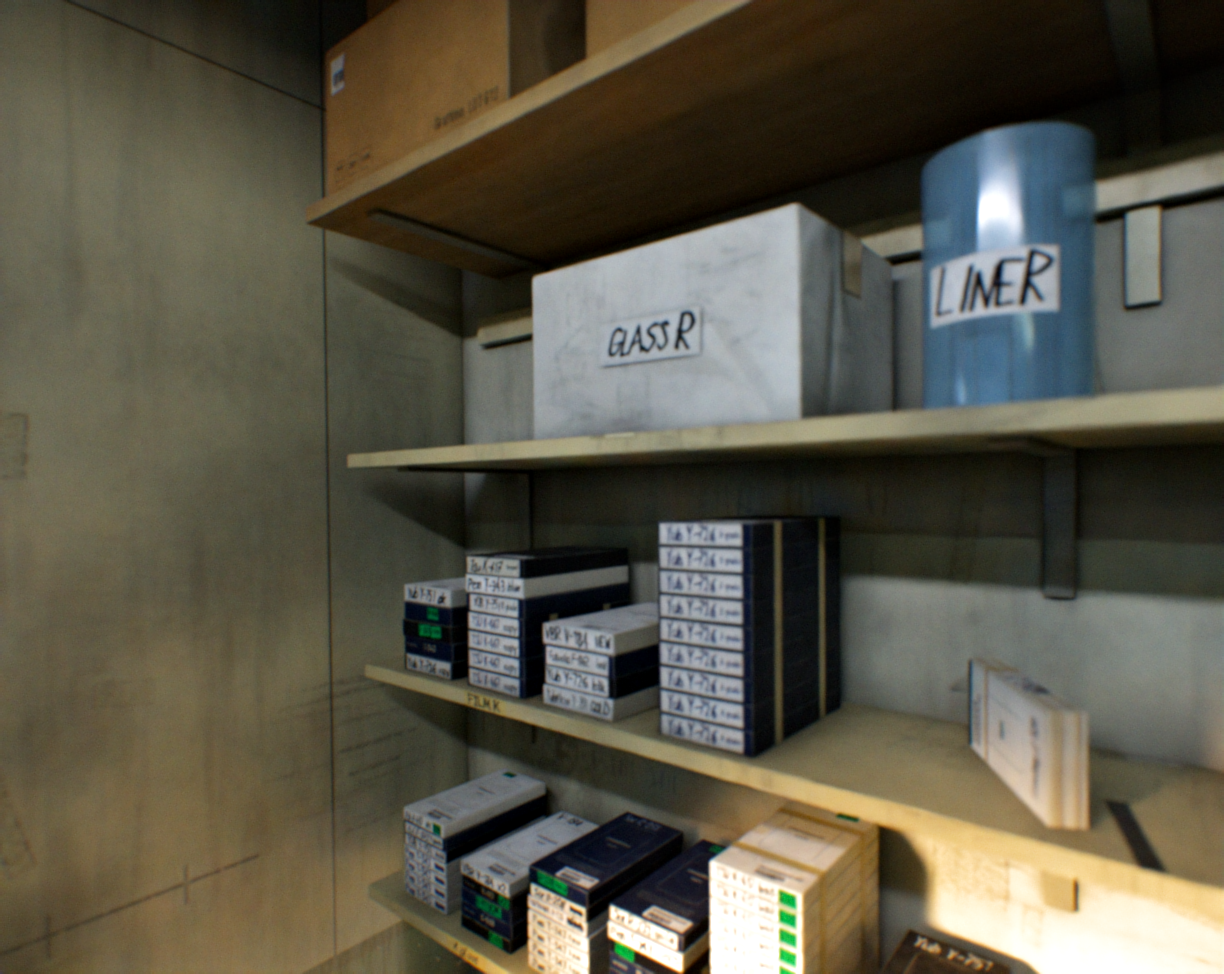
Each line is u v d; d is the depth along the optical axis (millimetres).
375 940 1045
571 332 698
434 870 899
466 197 797
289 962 948
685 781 900
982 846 476
